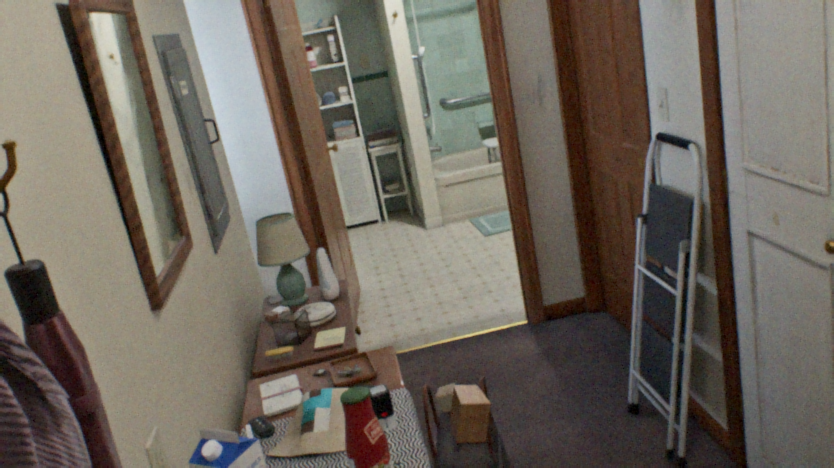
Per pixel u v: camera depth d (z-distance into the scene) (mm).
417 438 1582
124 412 1123
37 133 1030
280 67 3512
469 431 2357
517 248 3847
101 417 810
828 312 1896
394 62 5618
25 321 758
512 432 3018
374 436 1377
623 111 3100
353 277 4607
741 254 2272
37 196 983
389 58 5925
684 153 2484
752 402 2414
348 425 1375
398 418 1671
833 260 1839
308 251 2521
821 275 1908
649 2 2495
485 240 5379
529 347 3684
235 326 2160
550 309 3908
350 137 6147
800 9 1755
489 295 4398
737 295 2353
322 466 1552
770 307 2179
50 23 1183
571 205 3783
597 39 3199
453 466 2305
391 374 1882
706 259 2498
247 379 2165
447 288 4628
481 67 6419
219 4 3286
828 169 1777
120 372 1143
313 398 1686
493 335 3885
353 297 4412
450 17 6269
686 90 2376
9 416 556
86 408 786
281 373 2008
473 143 6585
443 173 5930
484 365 3594
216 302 1969
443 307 4356
